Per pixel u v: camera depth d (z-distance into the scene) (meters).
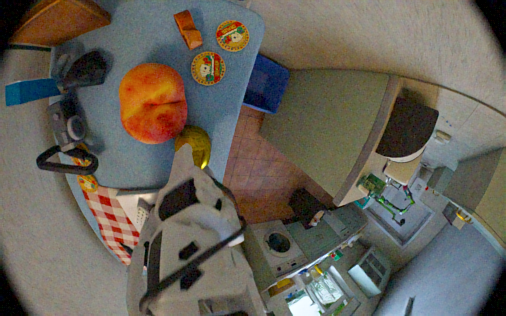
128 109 0.095
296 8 0.241
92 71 0.077
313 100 0.688
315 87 0.671
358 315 1.019
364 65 0.374
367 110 0.423
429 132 0.231
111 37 0.082
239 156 1.271
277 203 1.905
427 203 1.426
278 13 0.289
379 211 2.594
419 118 0.259
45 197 0.083
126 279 0.360
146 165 0.195
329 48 0.391
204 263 0.055
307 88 0.727
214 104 0.196
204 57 0.151
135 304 0.067
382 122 0.369
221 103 0.199
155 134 0.119
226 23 0.134
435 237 1.073
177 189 0.085
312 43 0.408
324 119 0.624
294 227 2.063
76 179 0.134
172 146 0.201
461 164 0.301
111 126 0.141
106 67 0.099
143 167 0.194
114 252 0.245
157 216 0.077
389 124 0.369
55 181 0.117
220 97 0.194
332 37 0.314
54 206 0.105
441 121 0.269
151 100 0.107
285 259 1.492
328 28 0.277
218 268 0.058
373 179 0.478
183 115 0.136
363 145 0.444
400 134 0.331
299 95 0.788
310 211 1.587
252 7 0.284
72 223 0.155
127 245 0.254
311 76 0.694
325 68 0.594
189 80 0.164
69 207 0.155
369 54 0.293
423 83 0.209
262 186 1.596
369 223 2.596
